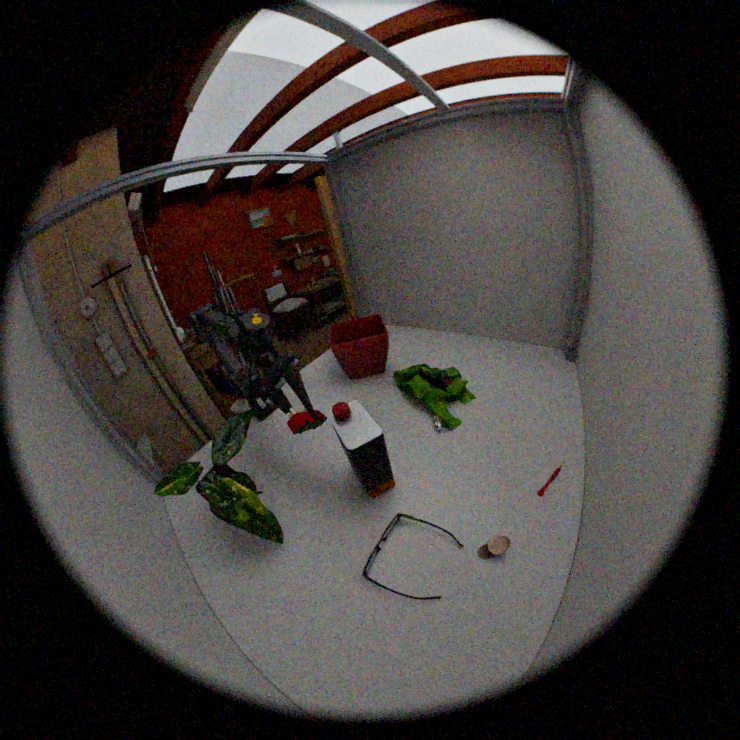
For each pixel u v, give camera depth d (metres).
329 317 4.099
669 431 0.097
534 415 0.491
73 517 0.096
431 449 0.503
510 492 0.354
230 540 0.361
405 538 0.339
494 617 0.166
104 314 0.712
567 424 0.428
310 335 3.568
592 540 0.168
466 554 0.282
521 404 0.535
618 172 0.162
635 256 0.193
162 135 0.694
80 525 0.100
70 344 0.557
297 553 0.338
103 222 0.564
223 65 0.389
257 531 0.311
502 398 0.575
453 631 0.167
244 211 2.806
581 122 0.208
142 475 0.432
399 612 0.218
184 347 1.192
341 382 0.819
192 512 0.422
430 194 0.687
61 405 0.203
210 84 0.495
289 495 0.463
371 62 0.673
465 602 0.207
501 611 0.170
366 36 0.131
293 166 2.524
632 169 0.115
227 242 2.756
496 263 0.692
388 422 0.610
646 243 0.150
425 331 1.018
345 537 0.361
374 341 0.711
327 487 0.470
